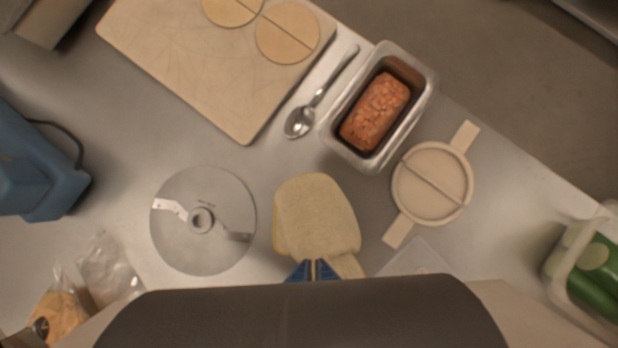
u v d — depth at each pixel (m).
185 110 0.460
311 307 0.050
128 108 0.464
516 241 0.420
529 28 1.373
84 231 0.447
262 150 0.448
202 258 0.429
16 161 0.373
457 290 0.052
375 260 0.425
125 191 0.451
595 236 0.372
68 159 0.440
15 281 0.443
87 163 0.458
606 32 1.192
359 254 0.427
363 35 1.402
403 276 0.062
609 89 1.328
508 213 0.424
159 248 0.433
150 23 0.458
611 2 1.197
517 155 0.432
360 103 0.407
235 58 0.446
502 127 1.331
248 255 0.433
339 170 0.441
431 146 0.426
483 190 0.429
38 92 0.473
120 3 0.464
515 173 0.430
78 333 0.076
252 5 0.451
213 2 0.454
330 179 0.395
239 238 0.429
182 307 0.052
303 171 0.443
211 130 0.455
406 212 0.417
